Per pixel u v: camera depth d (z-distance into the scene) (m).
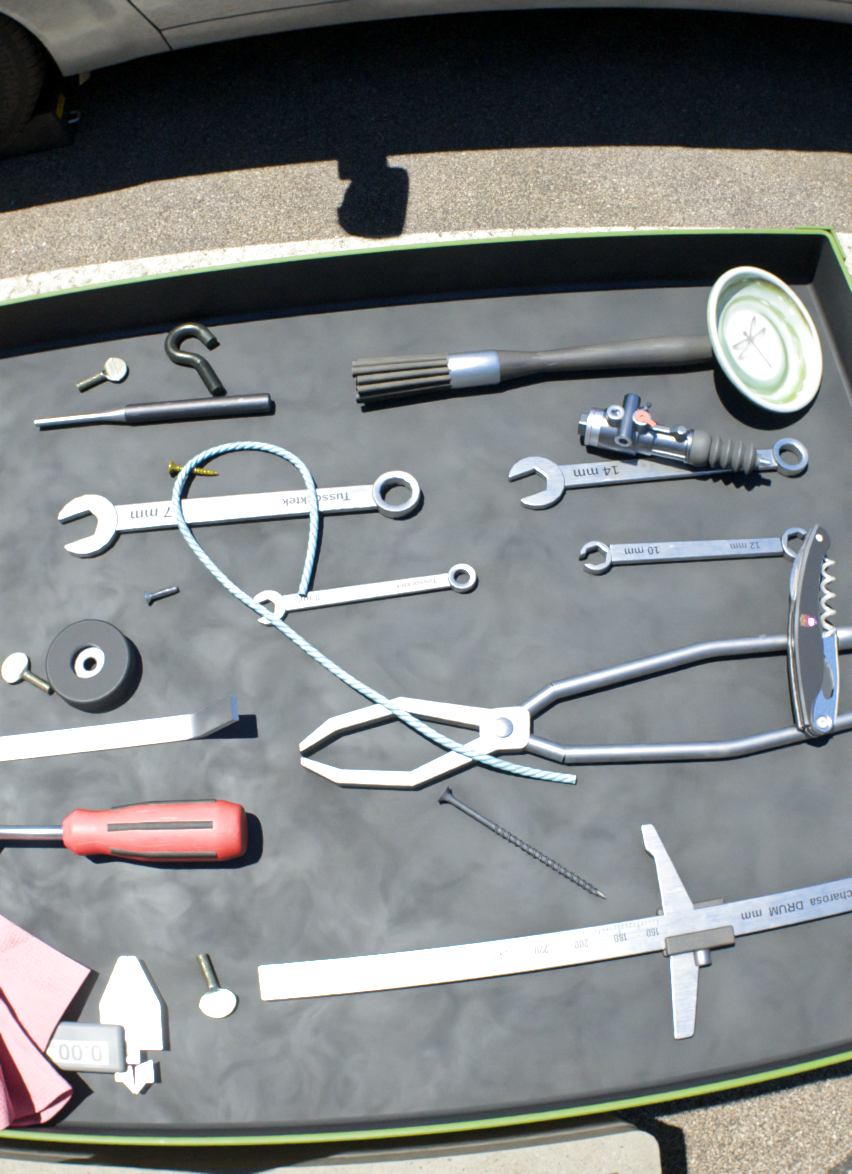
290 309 0.679
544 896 0.538
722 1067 0.499
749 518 0.618
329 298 0.675
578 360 0.642
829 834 0.545
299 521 0.622
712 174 1.816
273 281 0.652
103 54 1.628
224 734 0.574
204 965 0.521
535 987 0.520
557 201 1.785
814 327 0.650
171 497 0.630
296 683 0.584
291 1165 0.787
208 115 1.900
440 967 0.517
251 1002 0.519
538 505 0.617
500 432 0.642
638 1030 0.509
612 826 0.551
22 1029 0.498
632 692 0.579
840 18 1.662
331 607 0.601
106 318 0.663
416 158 1.832
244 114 1.896
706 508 0.621
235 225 1.778
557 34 1.985
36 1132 0.447
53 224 1.801
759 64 1.959
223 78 1.946
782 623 0.592
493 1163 0.773
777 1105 1.221
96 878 0.544
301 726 0.575
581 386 0.654
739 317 0.640
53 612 0.603
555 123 1.868
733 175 1.816
